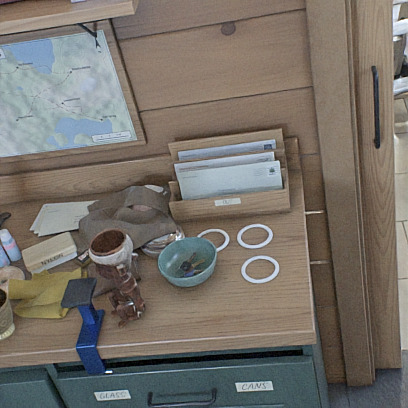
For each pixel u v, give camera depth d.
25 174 1.683
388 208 1.735
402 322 2.291
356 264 1.793
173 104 1.538
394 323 2.011
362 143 1.614
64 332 1.327
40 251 1.498
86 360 1.296
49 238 1.591
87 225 1.537
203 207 1.494
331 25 1.372
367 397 2.089
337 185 1.629
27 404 1.439
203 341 1.243
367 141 1.609
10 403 1.440
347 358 2.044
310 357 1.289
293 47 1.425
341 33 1.381
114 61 1.462
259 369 1.305
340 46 1.399
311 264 1.827
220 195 1.507
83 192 1.705
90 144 1.609
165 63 1.472
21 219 1.681
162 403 1.351
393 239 1.801
